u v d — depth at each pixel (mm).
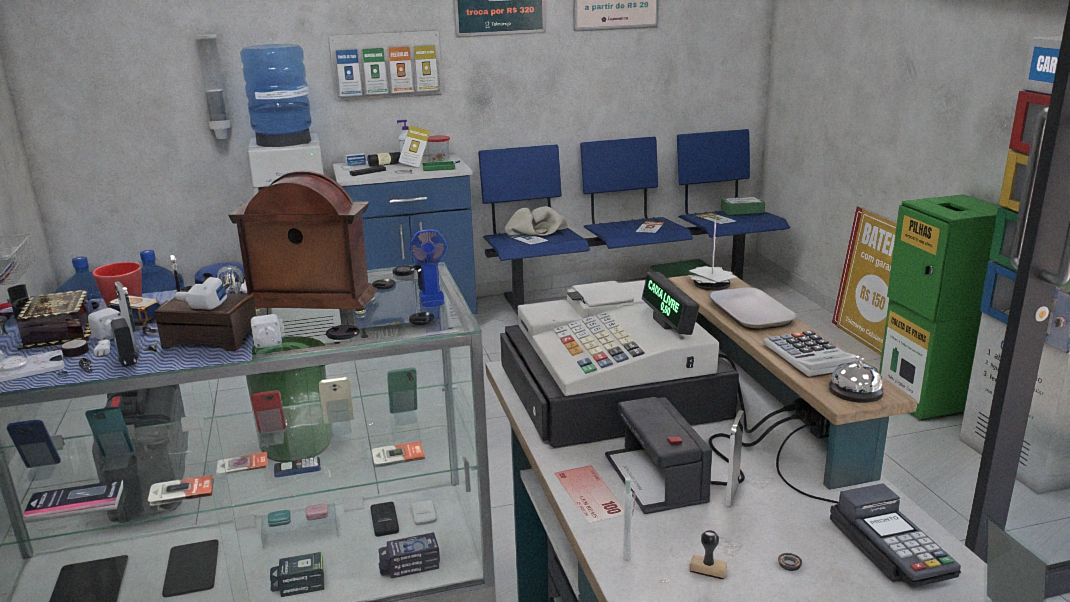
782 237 4795
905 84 3674
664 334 1641
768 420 1662
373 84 4186
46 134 3922
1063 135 1887
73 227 4091
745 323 1679
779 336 1623
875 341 3977
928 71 3531
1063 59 1842
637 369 1578
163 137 4053
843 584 1227
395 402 2295
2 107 3694
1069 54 1826
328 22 4061
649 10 4425
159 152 4072
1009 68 3128
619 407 1518
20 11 3728
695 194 4874
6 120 3723
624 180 4594
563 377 1571
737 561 1280
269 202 1950
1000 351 2997
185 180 4146
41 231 4010
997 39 3166
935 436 3279
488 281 4736
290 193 1937
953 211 3172
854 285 4119
